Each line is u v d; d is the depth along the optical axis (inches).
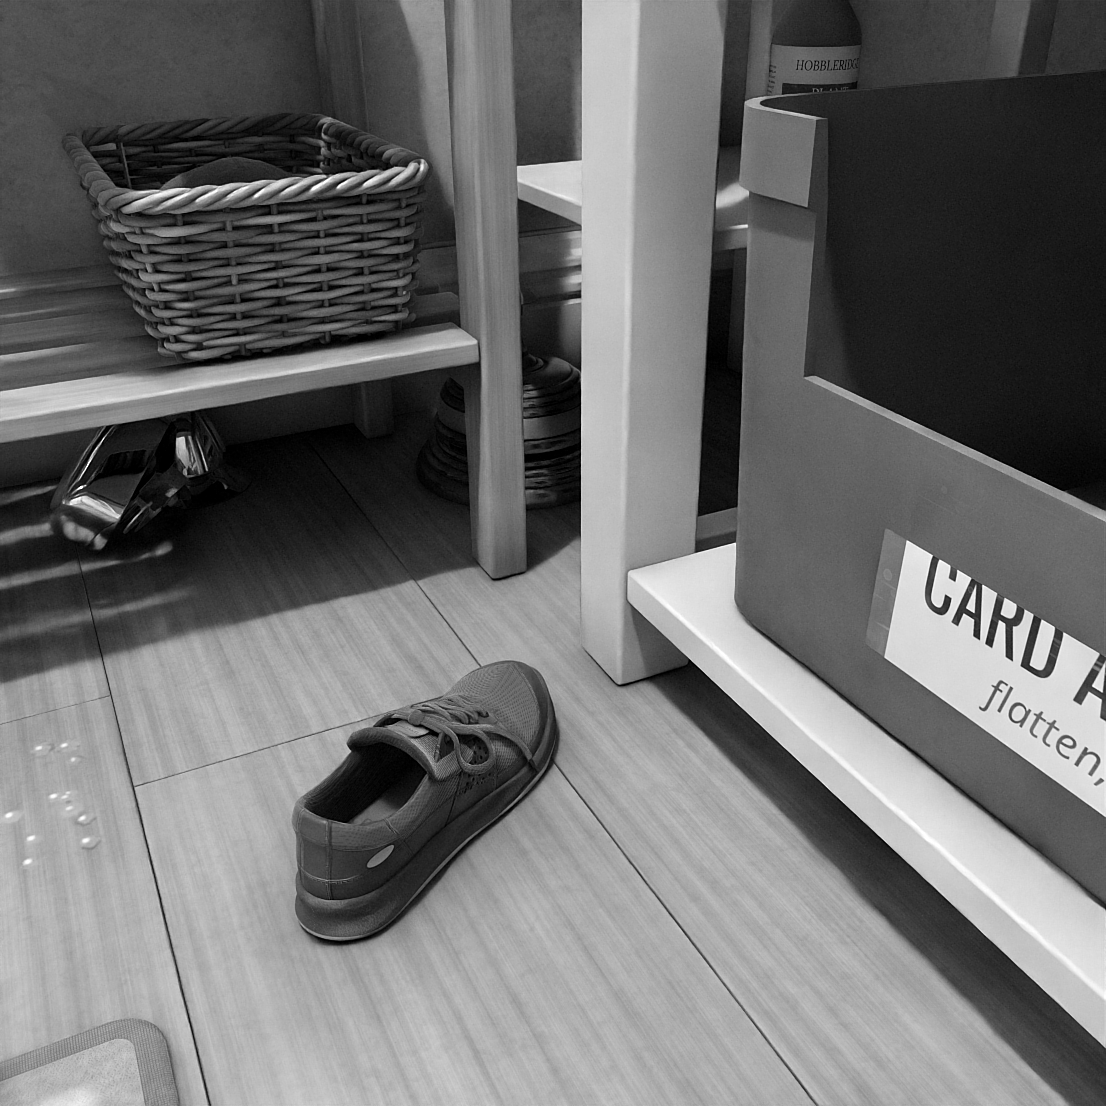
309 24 29.89
